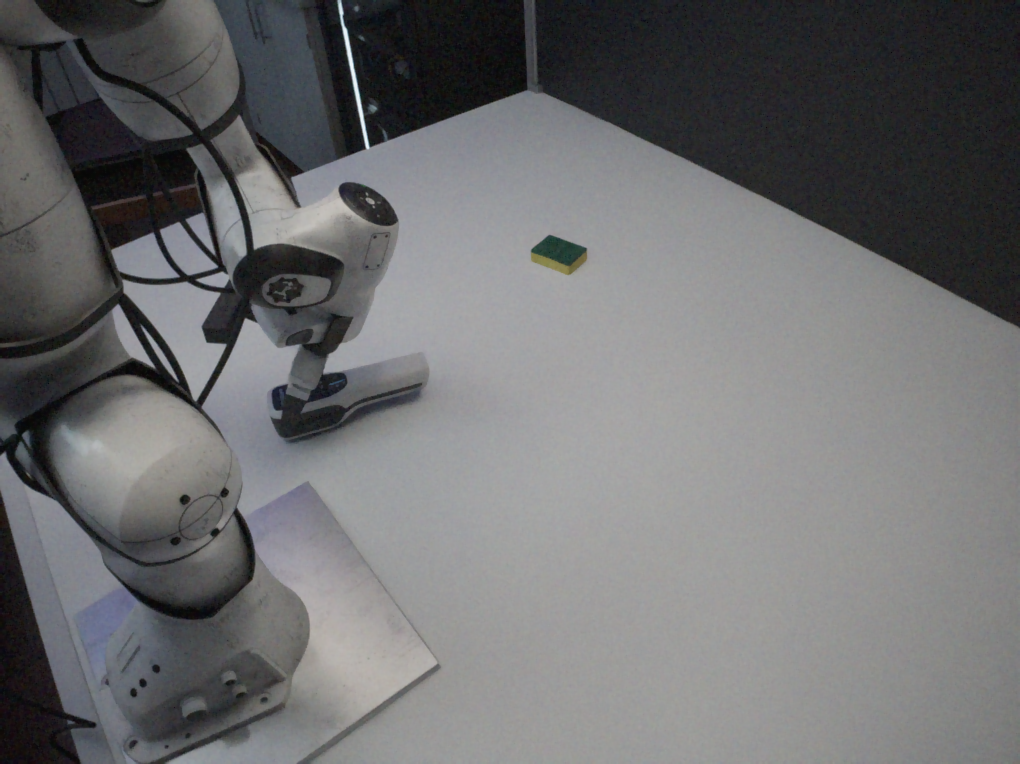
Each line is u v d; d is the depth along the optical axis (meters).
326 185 1.466
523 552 0.834
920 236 1.136
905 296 1.133
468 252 1.268
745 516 0.855
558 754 0.674
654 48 1.399
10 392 0.464
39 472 0.475
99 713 0.714
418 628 0.773
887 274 1.175
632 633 0.758
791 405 0.977
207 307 1.194
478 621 0.776
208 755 0.673
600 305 1.147
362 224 0.723
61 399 0.471
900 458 0.904
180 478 0.450
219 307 0.823
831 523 0.841
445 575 0.817
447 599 0.796
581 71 1.601
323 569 0.817
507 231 1.310
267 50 2.793
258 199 0.720
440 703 0.714
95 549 0.859
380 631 0.761
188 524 0.459
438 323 1.134
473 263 1.244
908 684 0.701
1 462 0.971
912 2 0.970
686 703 0.702
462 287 1.197
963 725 0.668
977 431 0.929
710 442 0.938
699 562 0.814
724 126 1.355
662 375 1.030
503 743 0.683
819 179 1.242
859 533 0.829
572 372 1.042
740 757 0.663
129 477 0.438
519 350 1.080
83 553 0.855
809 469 0.899
